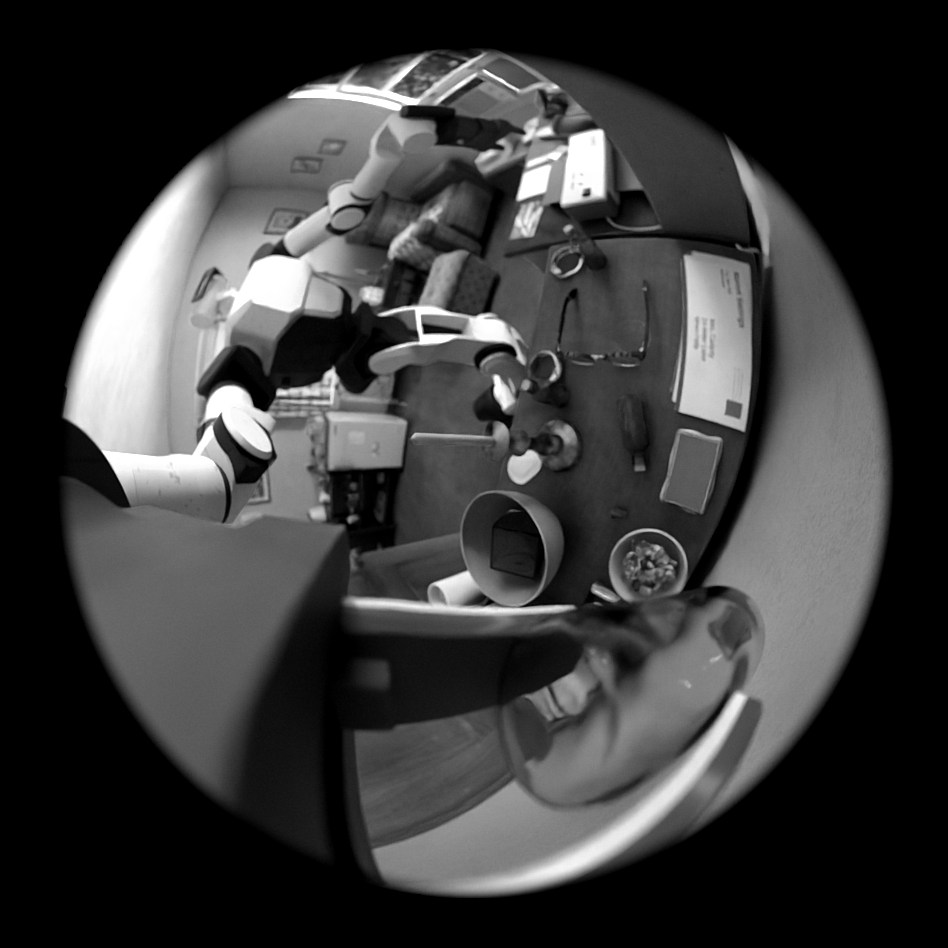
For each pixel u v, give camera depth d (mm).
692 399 245
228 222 747
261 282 298
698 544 251
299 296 368
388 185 1311
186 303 900
